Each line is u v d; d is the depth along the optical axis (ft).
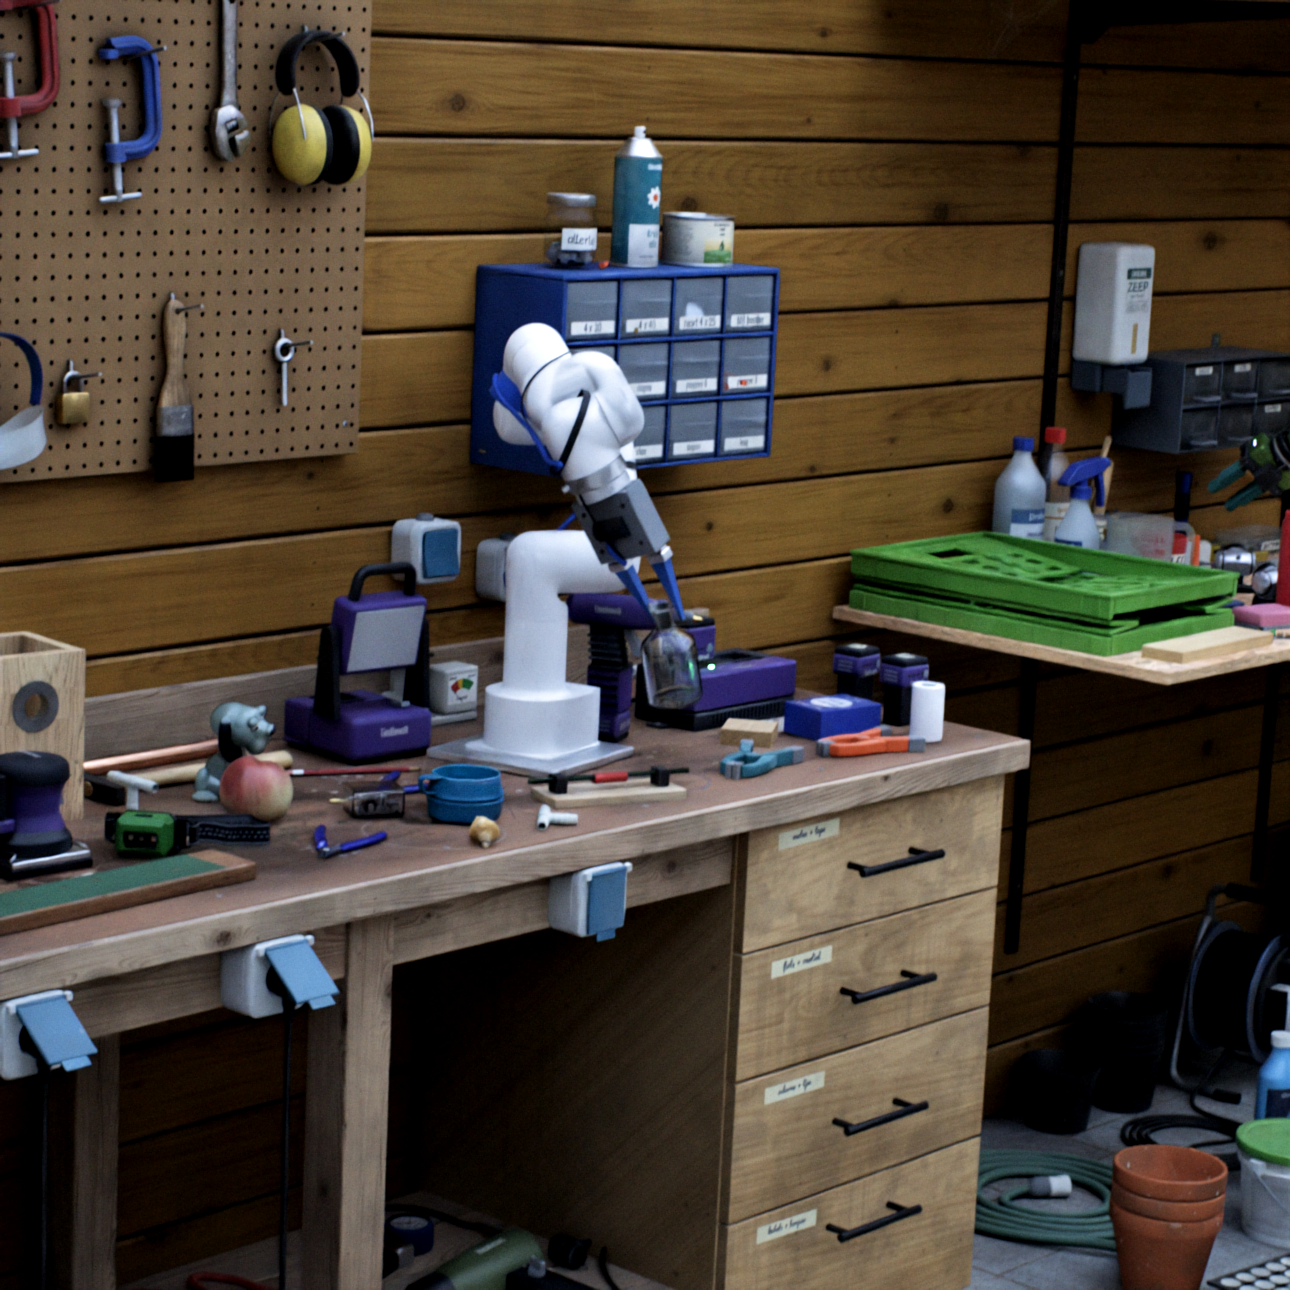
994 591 15.850
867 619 16.348
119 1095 13.522
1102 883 18.832
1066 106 17.335
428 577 14.102
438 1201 14.674
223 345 13.208
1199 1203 15.590
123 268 12.769
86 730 13.001
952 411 17.055
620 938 13.796
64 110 12.441
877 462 16.649
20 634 12.423
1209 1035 19.075
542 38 14.397
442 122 14.021
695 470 15.609
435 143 14.008
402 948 11.968
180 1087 13.767
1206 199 18.519
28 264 12.429
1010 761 14.406
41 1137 10.552
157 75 12.668
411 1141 14.871
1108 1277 16.084
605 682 13.962
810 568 16.377
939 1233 14.709
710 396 14.793
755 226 15.699
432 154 14.005
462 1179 14.627
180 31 12.796
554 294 13.995
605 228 14.896
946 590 16.054
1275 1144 16.646
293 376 13.514
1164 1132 18.290
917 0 16.299
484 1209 14.548
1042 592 15.661
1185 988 19.120
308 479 13.770
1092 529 17.053
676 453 14.664
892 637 16.970
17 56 12.243
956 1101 14.646
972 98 16.761
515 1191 14.398
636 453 14.465
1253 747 19.850
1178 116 18.181
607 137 14.839
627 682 14.047
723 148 15.392
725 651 14.878
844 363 16.324
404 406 14.118
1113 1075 18.512
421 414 14.202
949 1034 14.523
